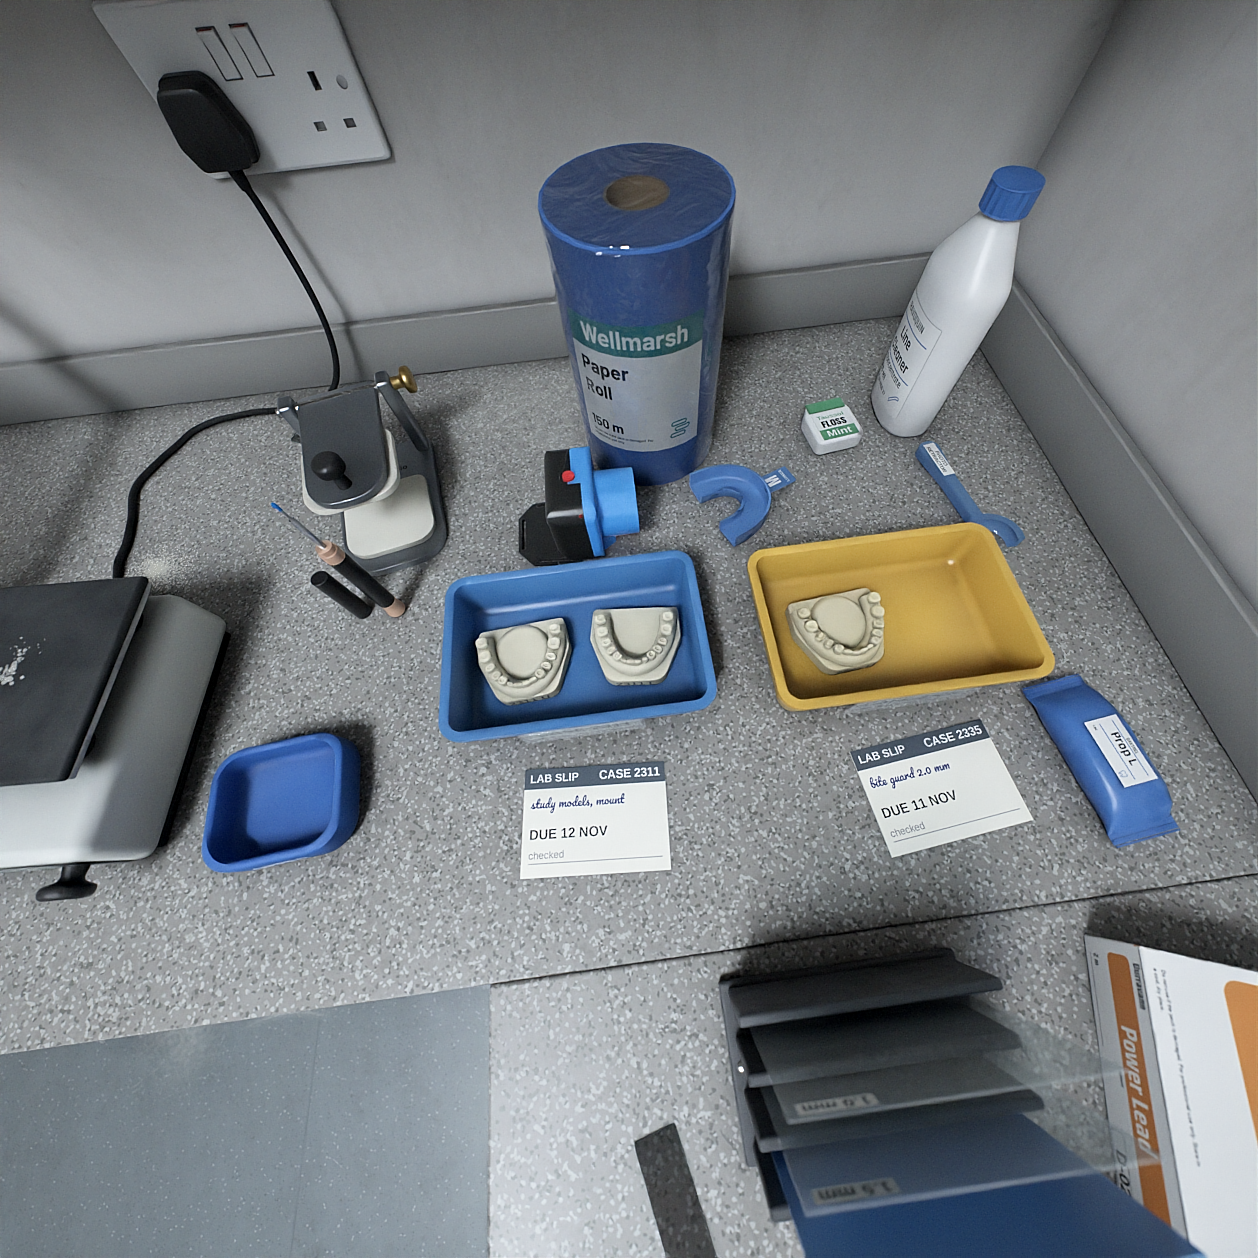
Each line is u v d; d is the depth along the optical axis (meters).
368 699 0.384
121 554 0.446
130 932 0.323
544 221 0.294
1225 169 0.311
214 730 0.378
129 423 0.523
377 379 0.411
